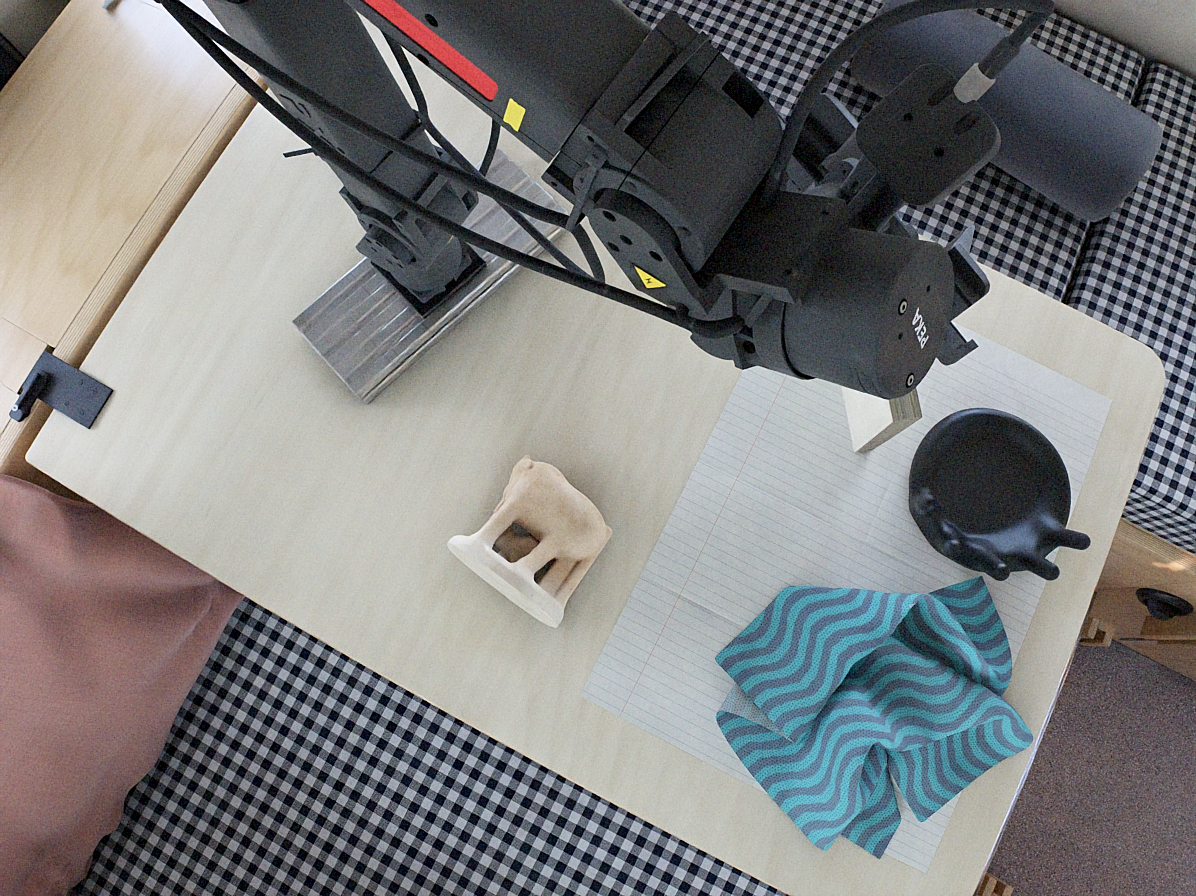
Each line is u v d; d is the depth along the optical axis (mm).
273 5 355
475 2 262
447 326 669
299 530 645
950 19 874
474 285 656
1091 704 1486
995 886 1370
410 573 636
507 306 684
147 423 668
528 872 801
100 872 806
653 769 600
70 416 668
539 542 613
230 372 676
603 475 651
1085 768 1460
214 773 829
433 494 650
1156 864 1416
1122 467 644
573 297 685
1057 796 1450
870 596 606
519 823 812
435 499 649
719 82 283
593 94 274
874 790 590
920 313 303
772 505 642
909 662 587
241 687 847
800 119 281
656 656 618
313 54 388
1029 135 870
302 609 631
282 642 857
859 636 589
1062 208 956
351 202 524
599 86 275
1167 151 971
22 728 649
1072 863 1422
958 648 595
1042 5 271
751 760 598
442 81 736
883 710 588
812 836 573
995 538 623
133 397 673
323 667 850
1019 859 1427
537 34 268
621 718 609
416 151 338
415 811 817
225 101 737
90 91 745
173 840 813
